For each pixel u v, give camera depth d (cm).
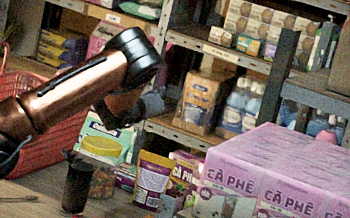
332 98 226.6
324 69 255.7
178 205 198.3
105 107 201.4
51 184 269.9
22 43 452.8
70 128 283.8
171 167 264.4
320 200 185.1
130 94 188.9
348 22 224.6
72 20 437.7
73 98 167.9
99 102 202.0
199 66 411.2
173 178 274.9
